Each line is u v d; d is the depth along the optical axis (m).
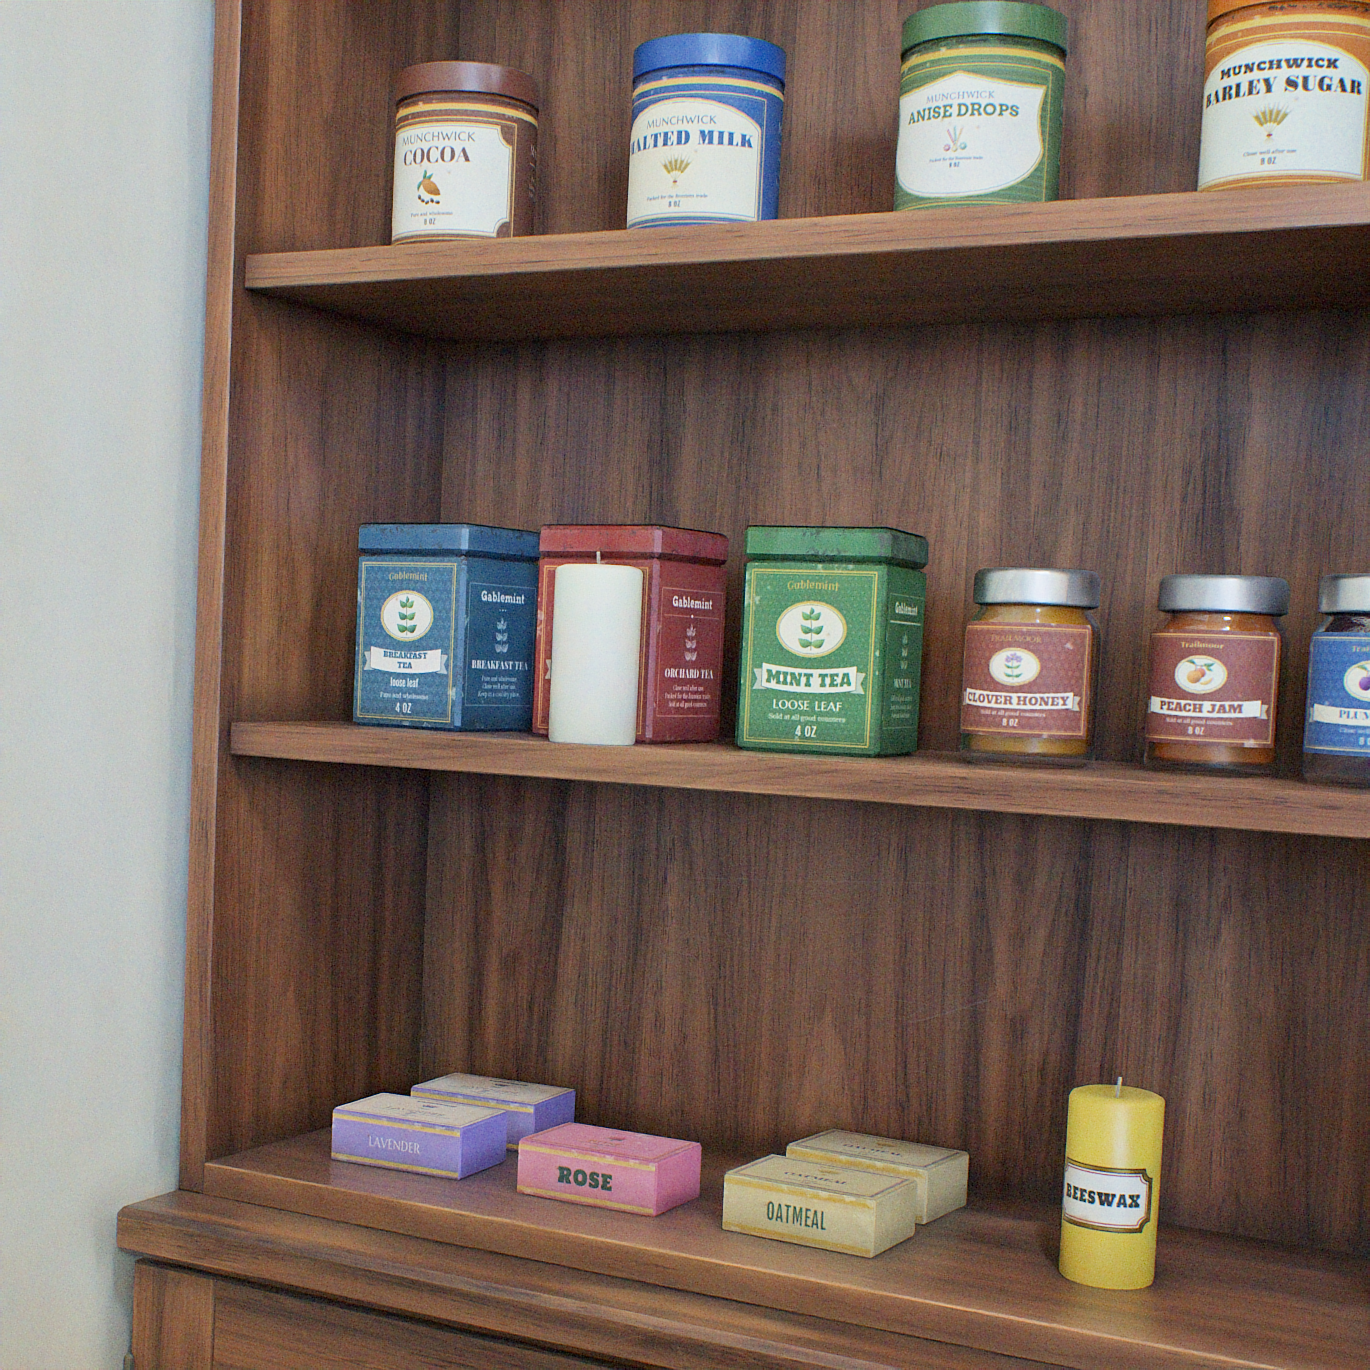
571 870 1.488
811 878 1.401
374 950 1.495
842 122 1.369
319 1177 1.320
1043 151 1.162
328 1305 1.249
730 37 1.228
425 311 1.376
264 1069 1.394
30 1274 1.275
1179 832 1.284
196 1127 1.348
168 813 1.355
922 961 1.366
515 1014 1.515
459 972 1.536
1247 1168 1.272
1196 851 1.279
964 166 1.155
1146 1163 1.149
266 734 1.323
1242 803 1.039
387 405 1.461
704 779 1.179
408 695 1.343
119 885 1.319
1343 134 1.072
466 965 1.533
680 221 1.238
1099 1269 1.152
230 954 1.354
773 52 1.244
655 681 1.259
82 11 1.237
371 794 1.478
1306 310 1.237
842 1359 1.083
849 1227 1.197
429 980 1.549
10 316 1.205
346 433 1.422
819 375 1.384
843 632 1.202
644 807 1.458
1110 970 1.308
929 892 1.362
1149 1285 1.161
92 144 1.252
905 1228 1.230
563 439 1.477
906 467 1.358
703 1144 1.447
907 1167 1.273
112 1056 1.325
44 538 1.241
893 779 1.126
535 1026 1.507
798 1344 1.100
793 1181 1.223
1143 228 1.051
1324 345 1.233
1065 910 1.320
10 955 1.241
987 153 1.152
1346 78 1.070
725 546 1.314
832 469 1.382
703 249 1.166
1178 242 1.060
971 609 1.341
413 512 1.498
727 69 1.230
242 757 1.351
